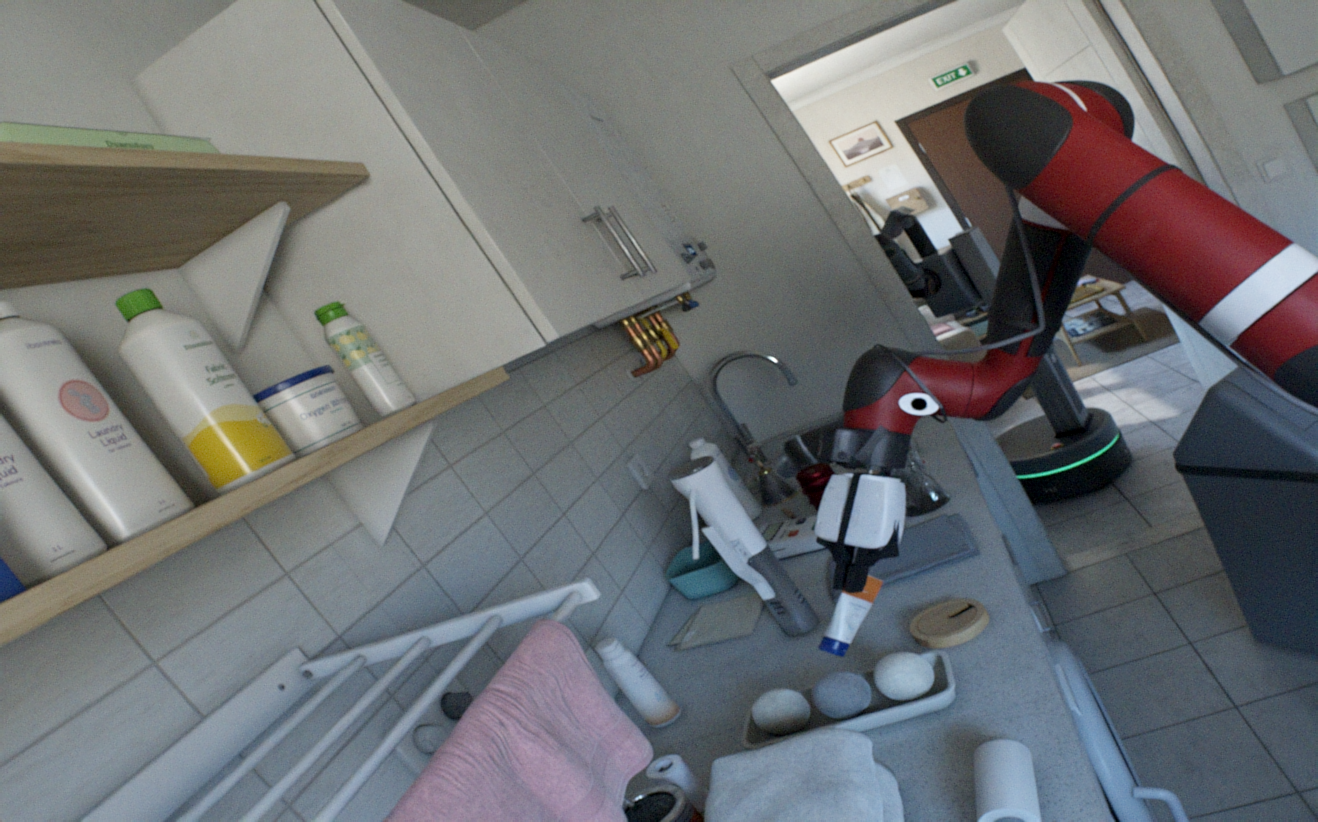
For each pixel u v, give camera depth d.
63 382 0.562
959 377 0.981
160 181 0.643
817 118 6.135
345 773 0.749
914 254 6.343
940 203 6.177
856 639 1.118
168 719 0.625
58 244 0.658
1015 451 3.142
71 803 0.522
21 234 0.598
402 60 1.002
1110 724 1.379
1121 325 4.478
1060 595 2.429
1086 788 0.659
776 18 2.166
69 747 0.542
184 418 0.648
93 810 0.523
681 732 1.065
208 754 0.625
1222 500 1.643
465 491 1.207
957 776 0.752
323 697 0.661
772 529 1.586
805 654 1.139
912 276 2.813
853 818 0.624
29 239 0.615
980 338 6.162
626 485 1.721
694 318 2.497
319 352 1.054
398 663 0.659
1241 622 1.895
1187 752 1.577
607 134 2.057
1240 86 1.990
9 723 0.516
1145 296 5.459
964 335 4.333
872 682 0.974
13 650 0.545
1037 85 0.686
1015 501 2.485
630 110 2.325
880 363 0.988
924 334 2.374
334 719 0.778
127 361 0.643
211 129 0.980
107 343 0.775
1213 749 1.550
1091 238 0.657
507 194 1.086
